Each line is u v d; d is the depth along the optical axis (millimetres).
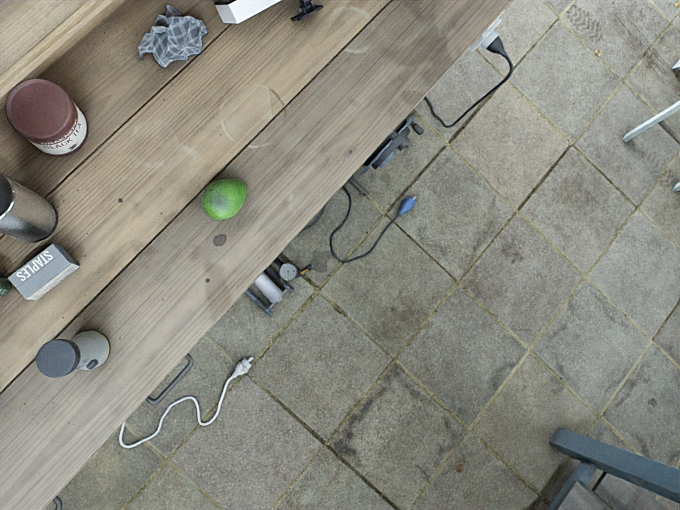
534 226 2065
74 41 961
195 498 1739
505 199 2057
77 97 960
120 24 989
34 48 727
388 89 1070
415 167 2005
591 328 2061
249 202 995
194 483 1744
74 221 936
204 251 970
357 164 1041
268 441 1798
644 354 2084
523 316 2015
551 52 2166
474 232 2017
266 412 1808
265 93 1024
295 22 1051
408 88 1078
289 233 1002
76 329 917
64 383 904
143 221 957
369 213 1952
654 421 2064
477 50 2109
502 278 2017
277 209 1003
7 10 738
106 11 972
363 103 1057
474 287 1993
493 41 1410
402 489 1861
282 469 1796
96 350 862
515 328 2004
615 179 2153
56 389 901
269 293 1776
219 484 1756
